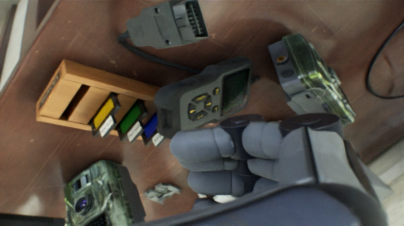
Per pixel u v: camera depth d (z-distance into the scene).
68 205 0.419
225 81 0.336
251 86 0.424
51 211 0.481
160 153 0.463
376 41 0.436
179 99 0.297
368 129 0.594
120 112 0.346
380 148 0.665
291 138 0.072
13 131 0.360
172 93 0.289
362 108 0.539
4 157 0.382
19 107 0.341
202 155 0.094
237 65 0.343
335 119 0.077
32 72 0.318
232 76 0.342
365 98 0.522
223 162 0.110
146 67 0.354
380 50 0.446
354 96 0.509
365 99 0.524
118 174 0.412
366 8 0.389
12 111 0.342
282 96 0.457
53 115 0.323
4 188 0.418
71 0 0.281
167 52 0.349
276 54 0.362
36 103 0.344
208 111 0.340
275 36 0.378
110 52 0.329
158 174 0.497
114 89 0.322
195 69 0.372
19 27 0.715
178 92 0.292
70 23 0.296
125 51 0.333
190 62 0.367
